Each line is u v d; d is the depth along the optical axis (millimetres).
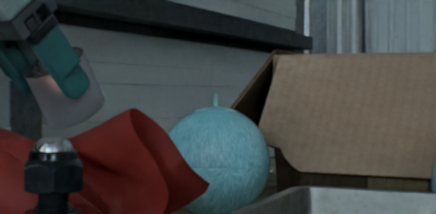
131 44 1466
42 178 268
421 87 489
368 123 490
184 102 1674
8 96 1142
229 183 457
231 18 1737
